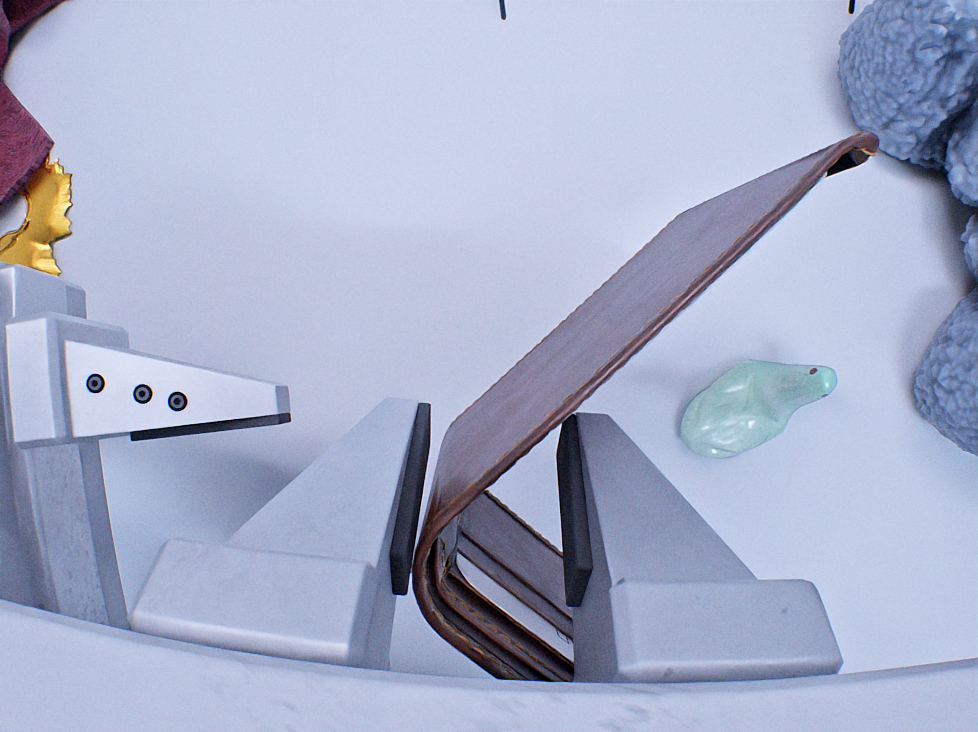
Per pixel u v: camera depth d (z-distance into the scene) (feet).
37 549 0.311
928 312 0.640
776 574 0.670
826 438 0.660
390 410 0.297
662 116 0.681
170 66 0.770
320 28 0.738
